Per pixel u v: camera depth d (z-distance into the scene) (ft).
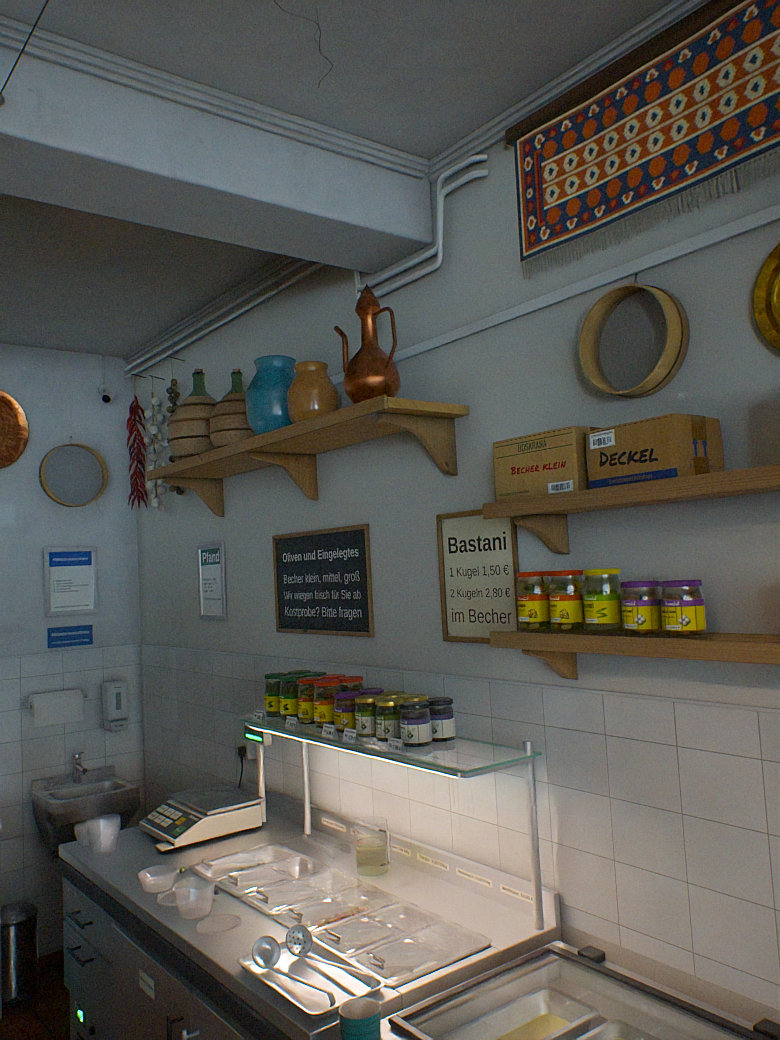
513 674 7.705
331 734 8.369
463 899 7.867
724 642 5.300
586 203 6.984
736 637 5.670
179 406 11.446
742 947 5.969
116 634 14.662
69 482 14.382
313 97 7.200
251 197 7.320
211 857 9.417
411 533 8.866
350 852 9.257
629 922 6.715
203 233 8.016
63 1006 12.408
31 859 13.585
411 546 8.867
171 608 13.826
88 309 12.398
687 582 5.728
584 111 7.003
